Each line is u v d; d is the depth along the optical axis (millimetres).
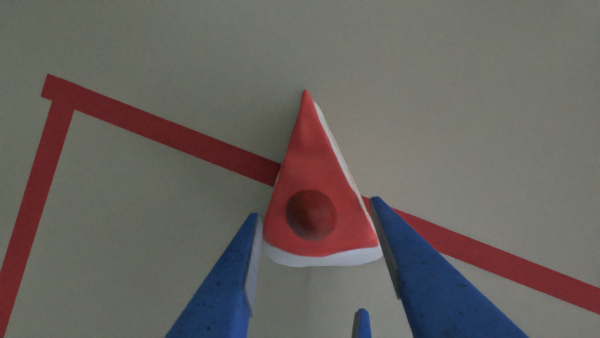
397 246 150
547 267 257
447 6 244
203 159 263
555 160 250
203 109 260
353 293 267
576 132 247
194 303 136
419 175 256
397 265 141
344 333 270
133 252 273
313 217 162
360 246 200
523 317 261
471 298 119
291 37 252
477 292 121
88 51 261
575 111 246
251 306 147
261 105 258
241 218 266
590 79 244
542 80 245
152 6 256
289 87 255
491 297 261
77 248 276
